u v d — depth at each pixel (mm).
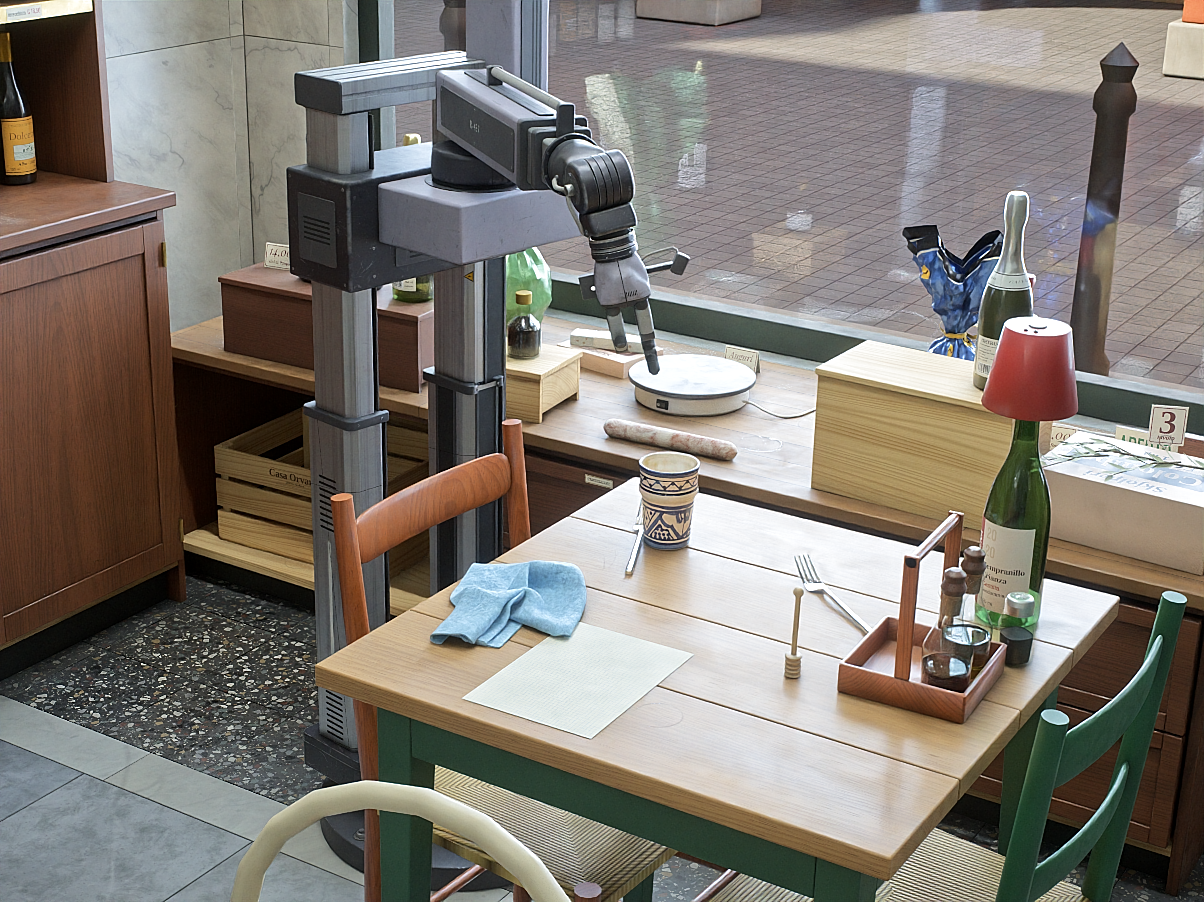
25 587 3653
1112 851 2264
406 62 2960
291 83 4423
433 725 2109
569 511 3537
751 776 1970
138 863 3143
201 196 4447
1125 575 2977
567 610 2309
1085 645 2303
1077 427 3614
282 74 4430
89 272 3626
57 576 3719
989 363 3094
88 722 3580
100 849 3180
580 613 2302
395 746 2222
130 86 4183
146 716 3606
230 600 4090
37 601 3682
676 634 2276
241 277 3879
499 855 1668
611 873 2326
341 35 4304
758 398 3731
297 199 2887
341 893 3074
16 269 3463
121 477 3815
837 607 2357
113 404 3753
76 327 3626
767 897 2289
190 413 4124
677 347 4029
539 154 2493
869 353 3296
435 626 2282
